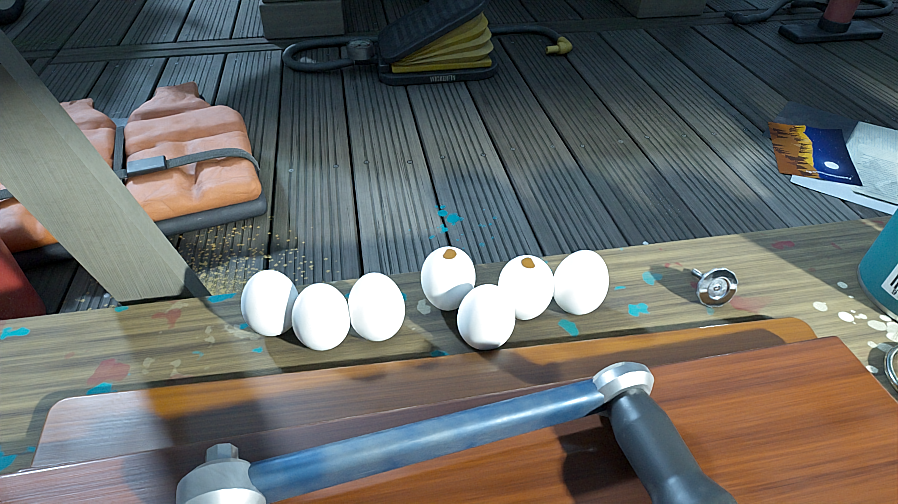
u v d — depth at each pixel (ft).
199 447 1.061
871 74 4.719
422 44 4.243
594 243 3.064
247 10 5.649
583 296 1.404
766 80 4.598
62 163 1.296
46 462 1.133
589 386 1.048
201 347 1.410
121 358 1.382
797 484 1.021
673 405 1.141
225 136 3.326
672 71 4.702
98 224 1.422
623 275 1.620
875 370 1.380
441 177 3.517
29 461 1.181
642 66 4.768
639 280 1.606
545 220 3.207
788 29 5.255
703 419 1.118
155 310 1.499
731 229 3.167
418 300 1.538
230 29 5.273
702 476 0.909
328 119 4.038
